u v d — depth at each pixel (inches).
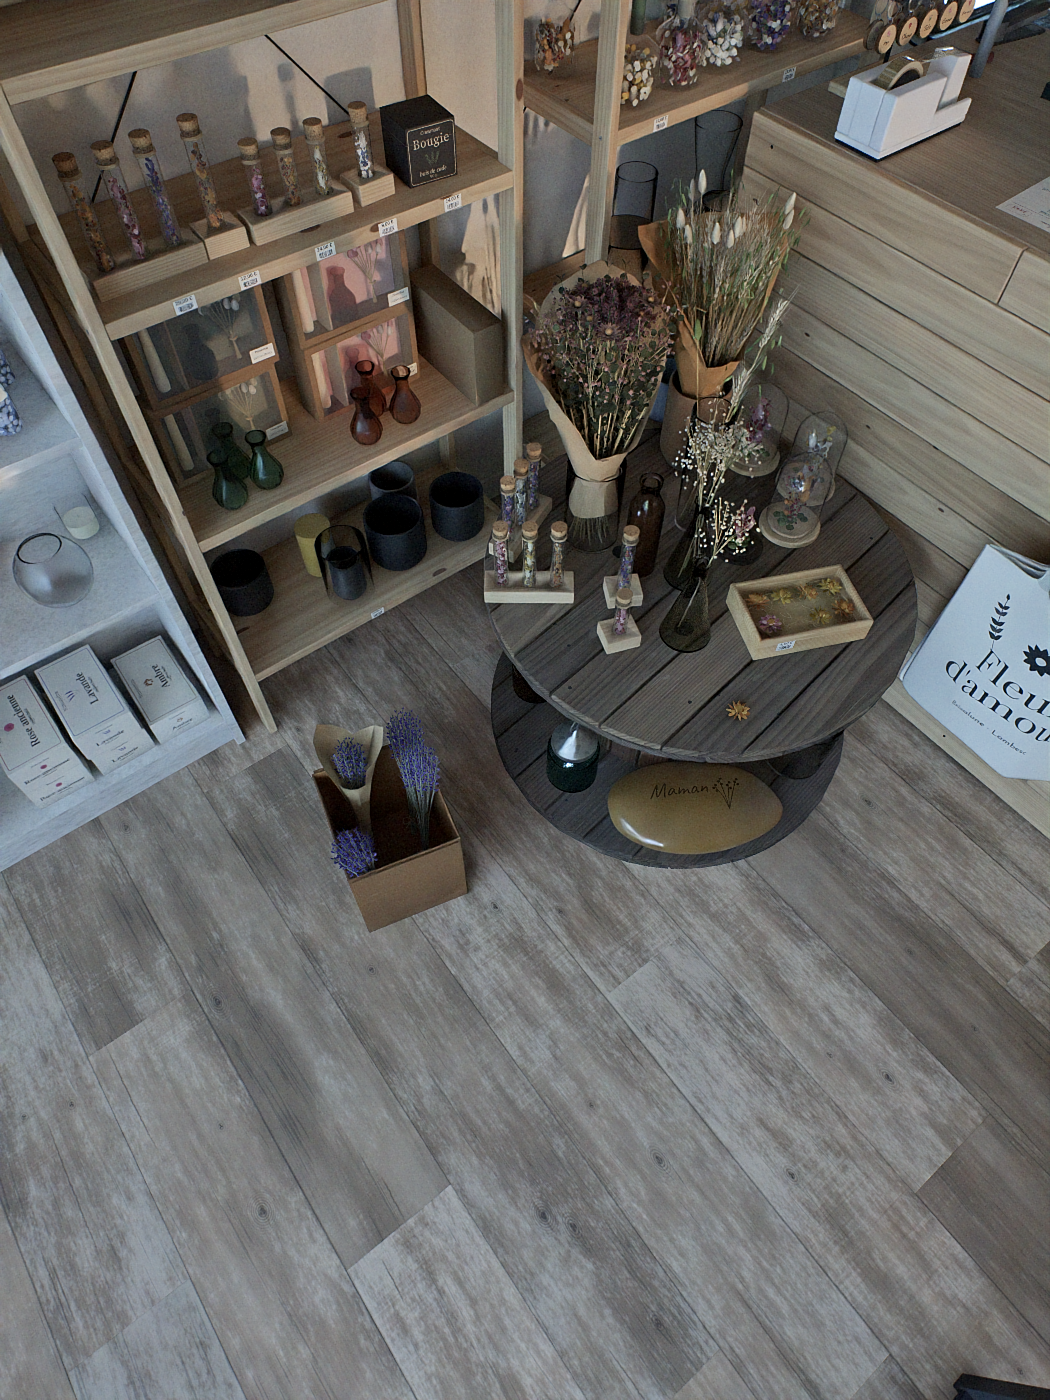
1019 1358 51.75
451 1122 58.62
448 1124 58.56
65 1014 62.40
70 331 52.91
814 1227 55.37
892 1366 51.53
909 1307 53.10
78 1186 56.52
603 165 56.67
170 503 53.32
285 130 45.56
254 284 47.27
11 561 60.09
